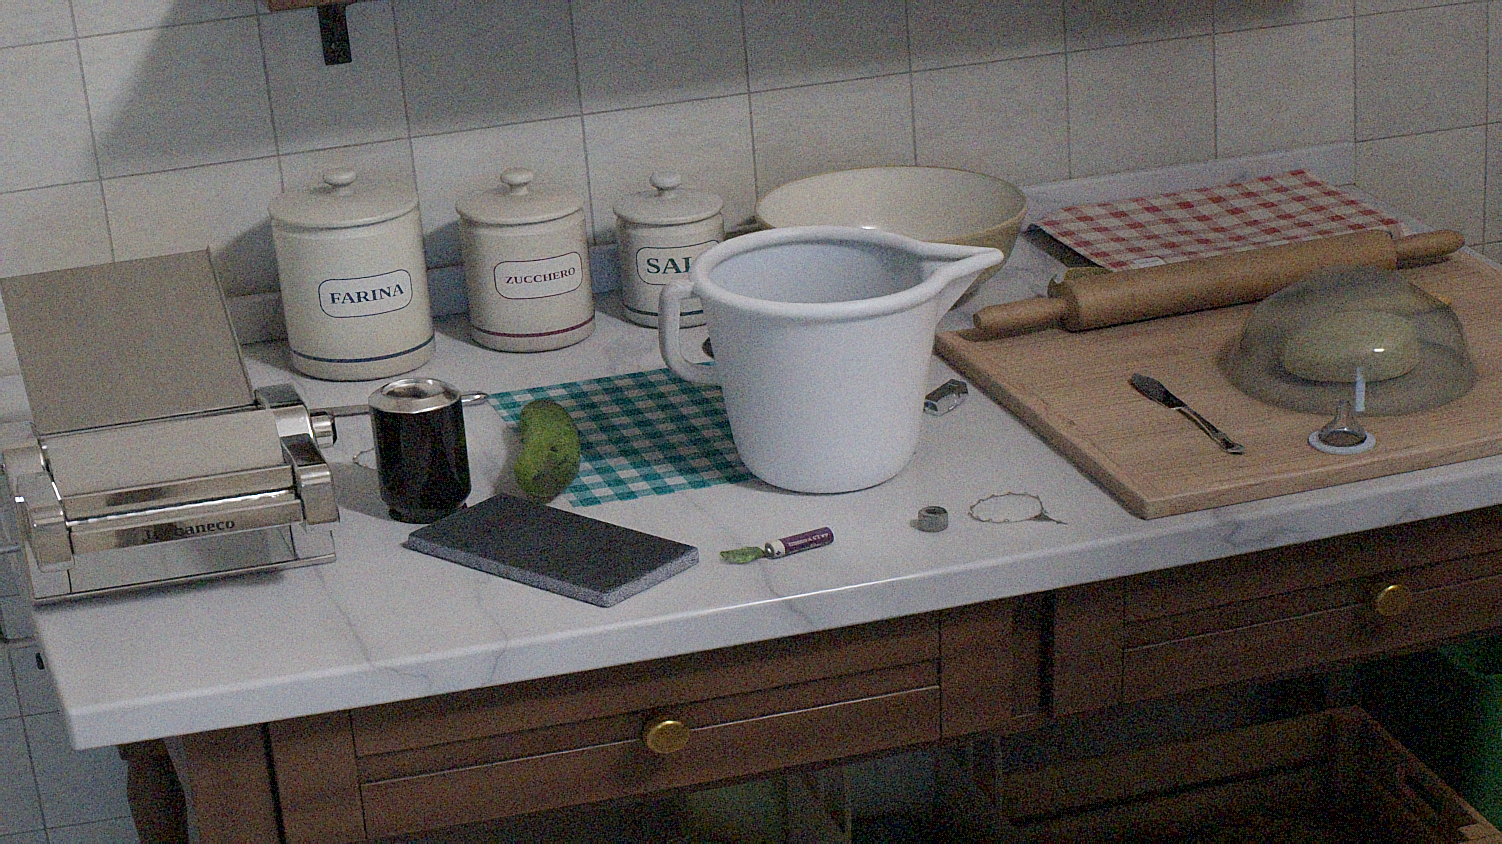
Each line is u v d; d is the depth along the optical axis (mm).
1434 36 2769
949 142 2737
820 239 2283
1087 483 2202
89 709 2036
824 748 2165
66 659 2110
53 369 2259
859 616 2096
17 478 2156
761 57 2675
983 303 2591
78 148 2618
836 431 2192
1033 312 2434
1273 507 2121
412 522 2274
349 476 2375
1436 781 2617
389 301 2539
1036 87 2727
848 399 2175
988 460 2265
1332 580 2178
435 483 2250
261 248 2681
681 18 2649
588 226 2718
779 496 2246
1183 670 2189
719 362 2229
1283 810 2811
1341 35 2753
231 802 2117
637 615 2079
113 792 2889
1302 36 2747
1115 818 2783
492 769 2128
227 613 2156
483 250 2562
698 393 2461
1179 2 2714
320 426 2228
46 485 2135
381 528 2271
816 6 2663
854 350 2150
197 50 2597
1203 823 2802
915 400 2208
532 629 2077
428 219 2693
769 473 2242
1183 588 2158
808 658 2130
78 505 2112
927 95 2714
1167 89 2748
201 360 2263
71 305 2292
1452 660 2797
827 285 2299
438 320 2697
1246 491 2129
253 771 2108
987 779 2743
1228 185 2763
